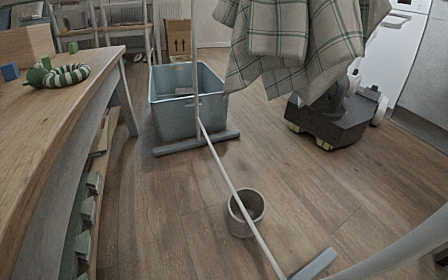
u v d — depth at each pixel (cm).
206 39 259.6
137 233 35.5
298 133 82.5
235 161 64.4
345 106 76.5
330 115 64.4
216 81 89.8
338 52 16.2
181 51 163.7
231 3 26.3
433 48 62.8
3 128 11.9
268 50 23.3
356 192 50.2
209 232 39.1
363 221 40.0
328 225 40.5
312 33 19.6
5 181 7.3
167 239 35.8
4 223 5.0
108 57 42.0
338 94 61.4
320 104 66.1
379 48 91.8
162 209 43.5
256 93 122.4
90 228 23.2
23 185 7.7
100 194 30.5
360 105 78.4
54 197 13.0
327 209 45.5
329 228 39.6
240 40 25.2
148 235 35.7
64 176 16.2
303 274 27.3
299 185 54.7
